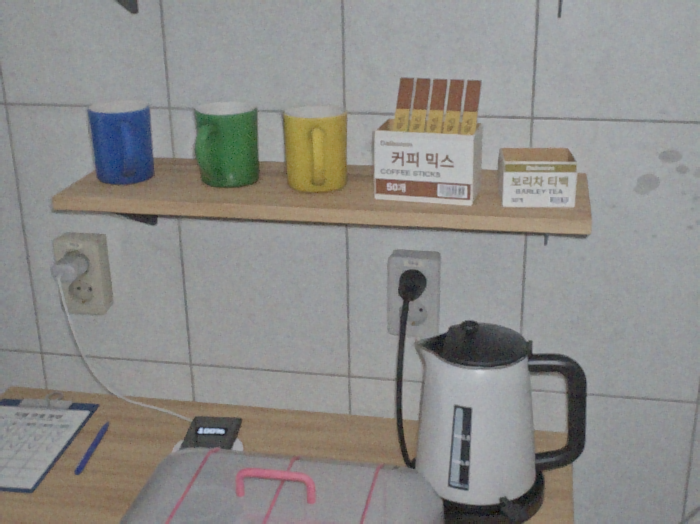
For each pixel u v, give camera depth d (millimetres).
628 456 1427
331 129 1190
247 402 1518
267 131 1353
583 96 1255
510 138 1292
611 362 1379
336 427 1446
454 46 1263
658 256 1312
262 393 1507
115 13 1333
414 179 1169
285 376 1488
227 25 1310
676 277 1317
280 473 1051
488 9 1239
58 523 1237
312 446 1398
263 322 1462
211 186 1253
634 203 1292
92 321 1518
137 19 1331
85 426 1460
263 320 1461
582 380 1194
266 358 1483
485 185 1239
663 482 1432
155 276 1469
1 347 1569
